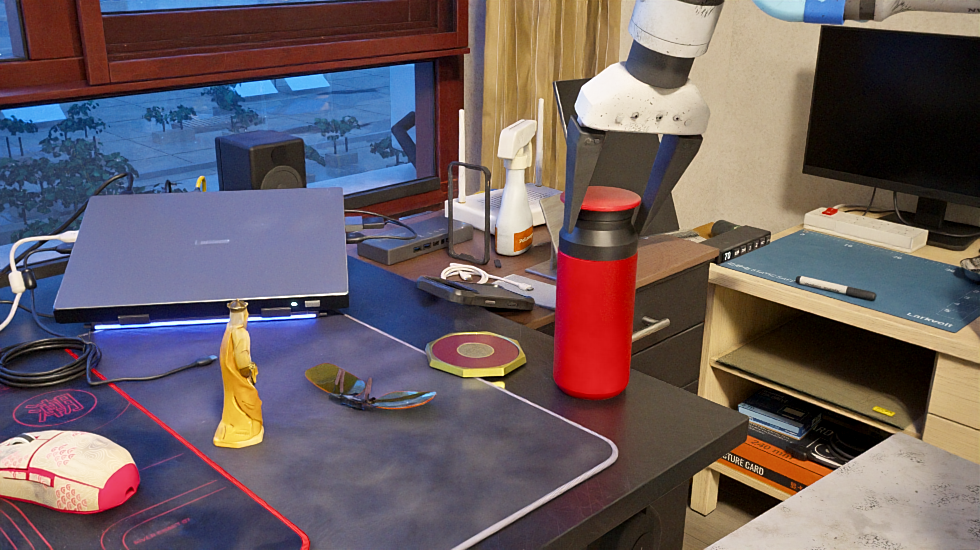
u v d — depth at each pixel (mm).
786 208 2325
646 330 1294
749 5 2268
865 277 1709
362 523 685
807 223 1988
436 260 1363
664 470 762
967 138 1832
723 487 2068
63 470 682
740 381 1962
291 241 1102
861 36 1934
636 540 981
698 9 672
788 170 2296
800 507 717
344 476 744
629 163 1400
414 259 1367
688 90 730
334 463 762
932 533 687
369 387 835
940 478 757
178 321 1020
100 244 1078
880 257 1816
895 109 1919
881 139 1955
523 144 1353
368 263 1229
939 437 1518
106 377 905
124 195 1160
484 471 753
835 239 1921
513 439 800
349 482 736
